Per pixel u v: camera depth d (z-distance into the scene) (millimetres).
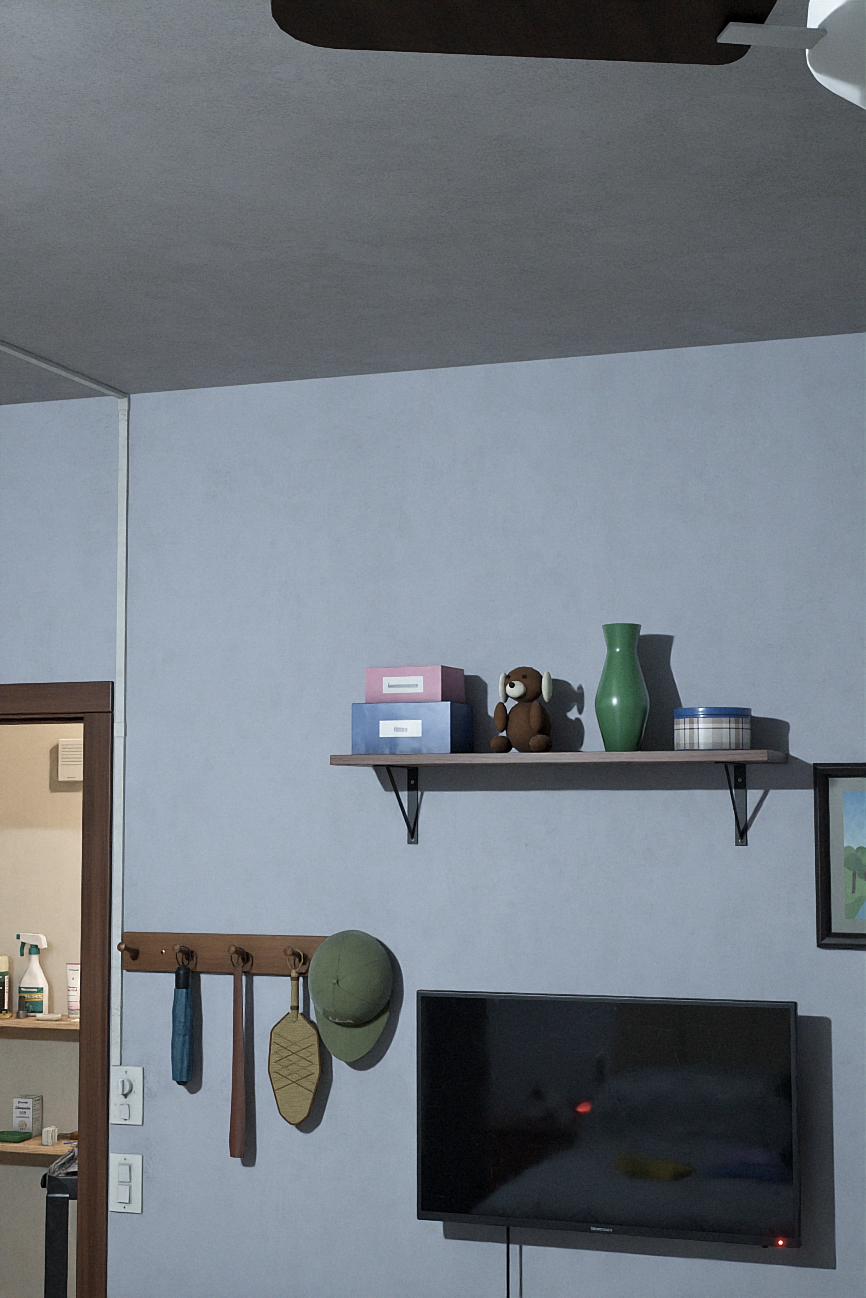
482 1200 3566
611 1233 3480
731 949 3554
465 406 3816
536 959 3679
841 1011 3478
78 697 4049
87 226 2901
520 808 3713
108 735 4018
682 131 2498
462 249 3024
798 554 3568
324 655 3878
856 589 3527
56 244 2993
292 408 3945
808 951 3506
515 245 3003
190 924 3933
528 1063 3556
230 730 3936
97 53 2237
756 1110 3408
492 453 3789
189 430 4022
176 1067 3844
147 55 2243
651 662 3647
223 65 2273
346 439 3898
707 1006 3452
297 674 3895
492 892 3719
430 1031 3626
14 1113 5646
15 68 2281
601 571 3694
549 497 3741
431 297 3308
